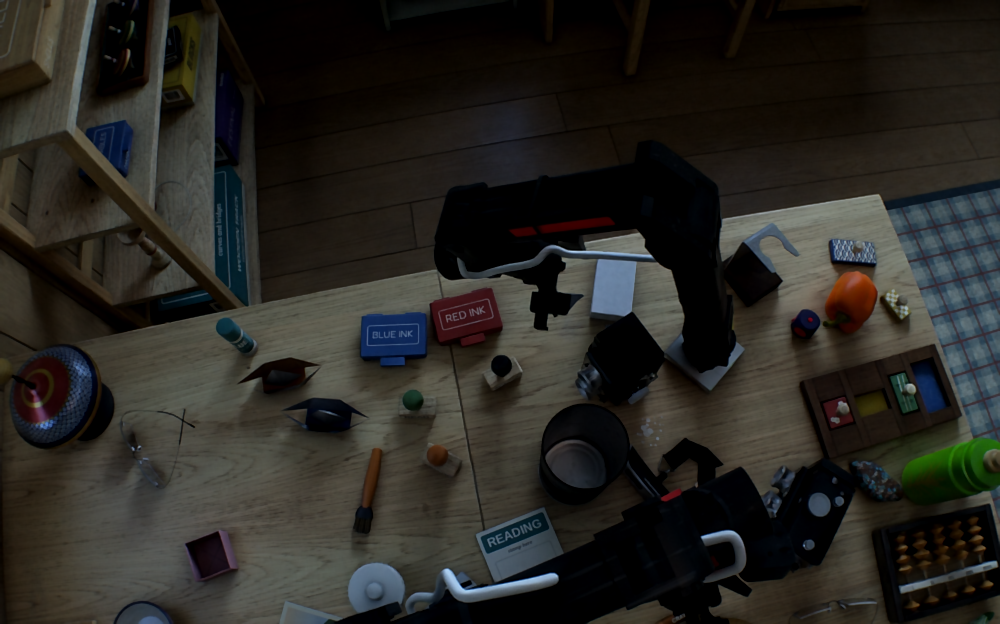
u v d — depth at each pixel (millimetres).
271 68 2177
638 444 984
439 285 1075
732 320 904
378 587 867
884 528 903
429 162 2030
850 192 1980
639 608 905
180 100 1569
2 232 1064
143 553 935
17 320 1095
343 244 1941
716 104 2093
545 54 2169
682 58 2159
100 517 953
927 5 2269
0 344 1034
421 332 1026
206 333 1053
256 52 2205
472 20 2227
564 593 462
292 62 2183
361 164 2033
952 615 882
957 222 1938
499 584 472
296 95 2133
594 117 2077
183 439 994
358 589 878
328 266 1918
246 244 1798
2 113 892
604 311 1027
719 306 802
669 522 463
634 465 943
